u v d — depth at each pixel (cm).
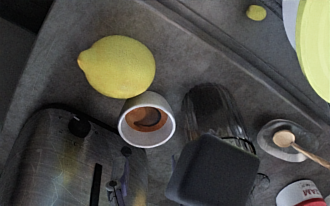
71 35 29.3
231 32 36.0
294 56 38.5
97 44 26.1
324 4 24.8
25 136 29.8
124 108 30.3
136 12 28.5
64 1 27.1
